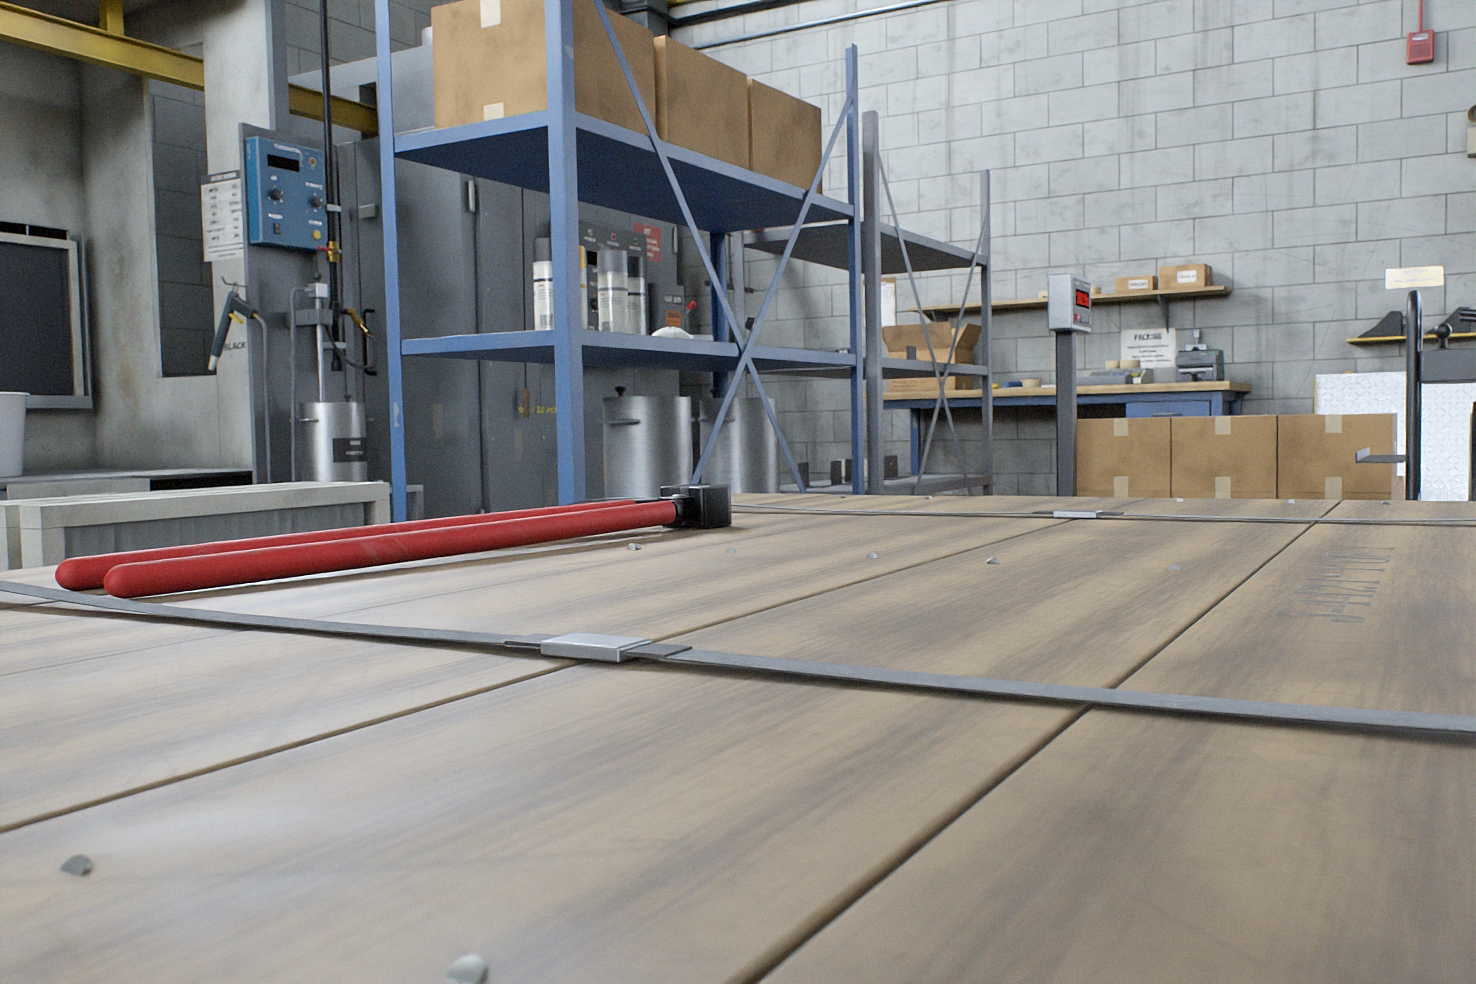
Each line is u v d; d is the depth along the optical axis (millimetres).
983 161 7486
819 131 3320
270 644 443
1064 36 7204
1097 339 7208
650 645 399
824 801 246
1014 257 7424
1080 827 227
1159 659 382
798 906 193
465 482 4953
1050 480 7392
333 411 4049
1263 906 189
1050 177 7291
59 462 4636
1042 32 7266
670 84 2699
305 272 4260
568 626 469
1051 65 7251
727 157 2913
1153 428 4226
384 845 225
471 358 2657
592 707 333
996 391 6725
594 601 535
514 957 176
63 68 4637
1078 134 7196
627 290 2720
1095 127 7146
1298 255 6654
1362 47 6448
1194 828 225
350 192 5180
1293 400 6706
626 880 206
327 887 205
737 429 3230
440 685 365
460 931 186
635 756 283
